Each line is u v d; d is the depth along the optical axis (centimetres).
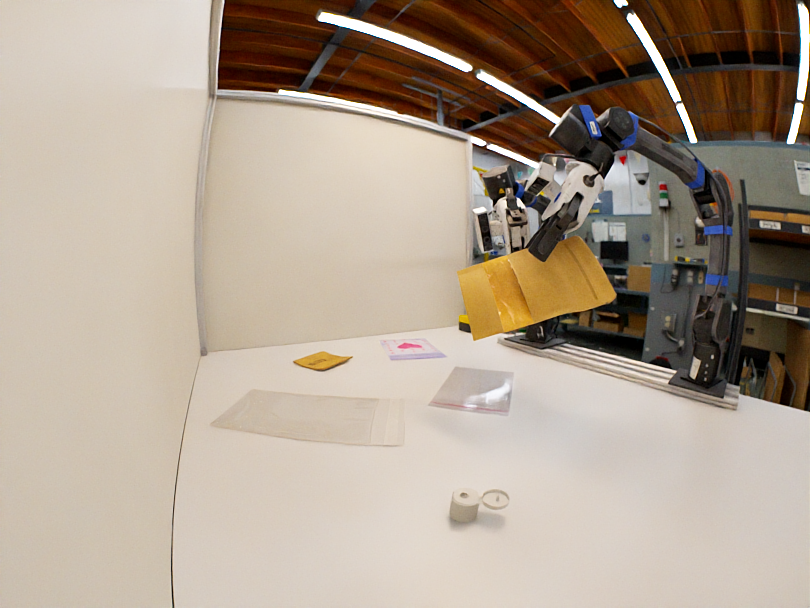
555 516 24.9
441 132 107.4
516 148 806.6
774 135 241.3
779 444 20.5
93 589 5.1
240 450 36.2
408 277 109.3
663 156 39.8
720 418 34.7
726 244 38.7
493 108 579.9
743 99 238.5
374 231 100.6
